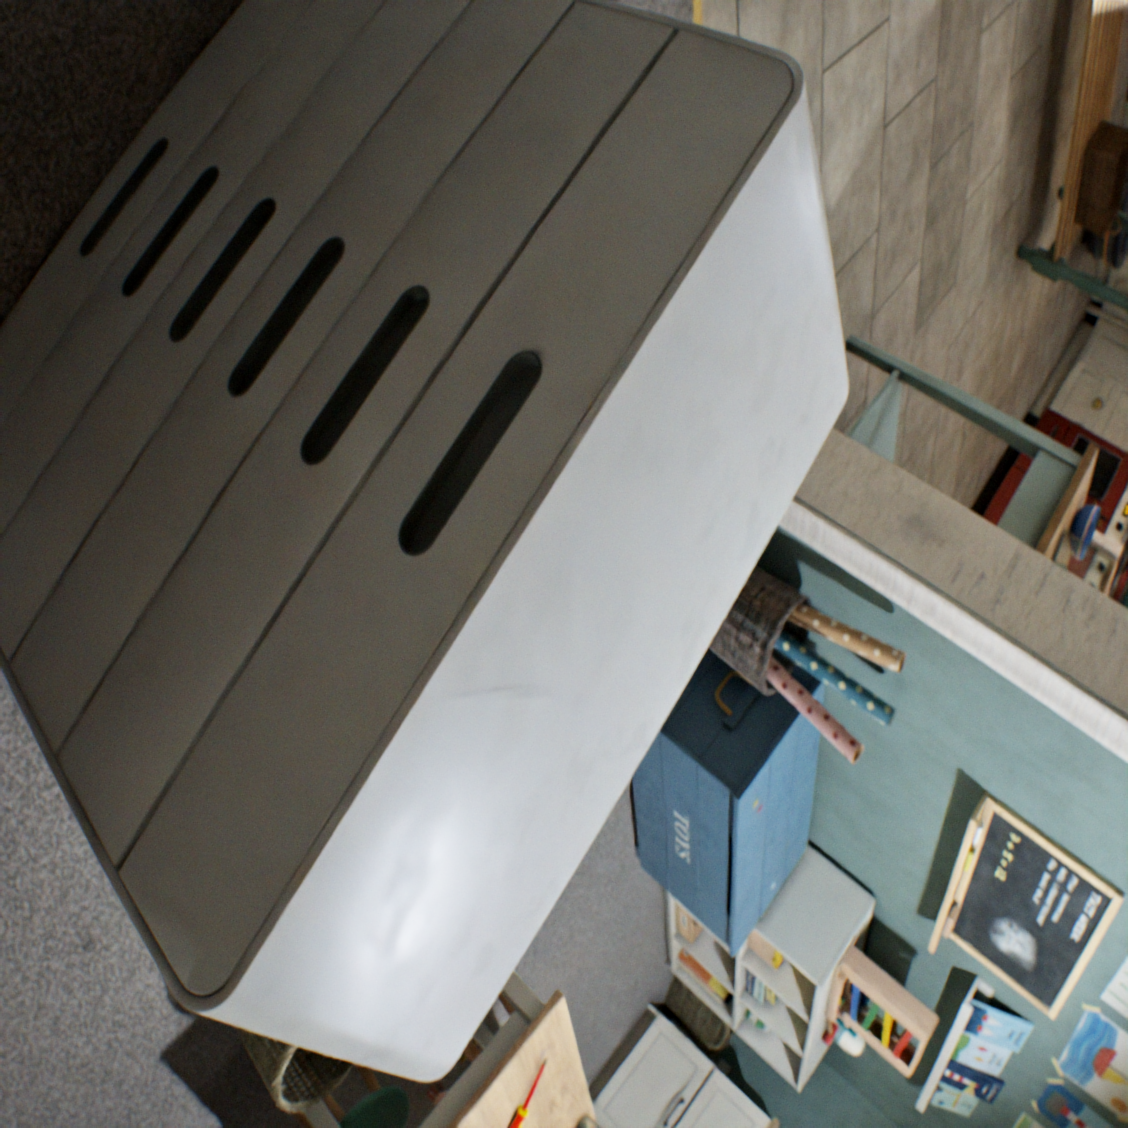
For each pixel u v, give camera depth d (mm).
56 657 859
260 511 825
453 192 898
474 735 759
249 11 1233
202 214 1059
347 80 1054
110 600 858
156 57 1208
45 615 889
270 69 1137
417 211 912
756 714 2736
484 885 857
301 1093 1917
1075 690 2093
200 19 1234
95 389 1007
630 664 911
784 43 2304
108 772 775
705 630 1010
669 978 4251
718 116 809
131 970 1765
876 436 3106
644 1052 4011
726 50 840
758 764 2627
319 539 785
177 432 915
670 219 781
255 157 1063
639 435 782
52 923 1577
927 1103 3713
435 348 822
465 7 1026
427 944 821
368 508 778
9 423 1057
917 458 4260
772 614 2559
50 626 880
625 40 898
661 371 773
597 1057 3940
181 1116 2032
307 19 1155
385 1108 2114
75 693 829
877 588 2459
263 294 948
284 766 709
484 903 869
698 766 2677
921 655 2487
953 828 2726
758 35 2210
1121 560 5001
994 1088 3214
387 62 1037
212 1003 651
